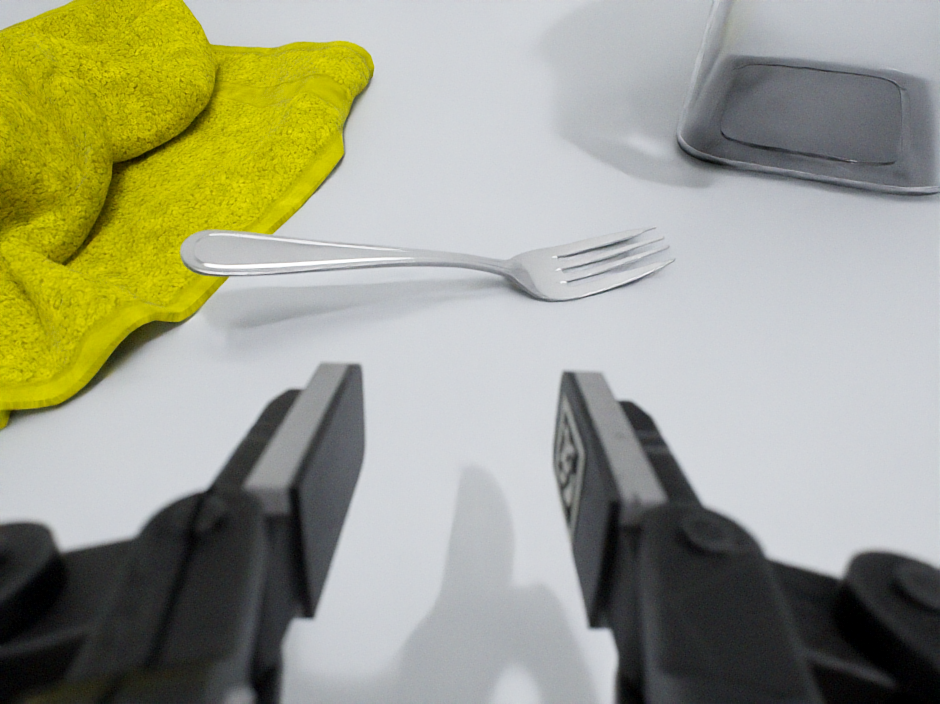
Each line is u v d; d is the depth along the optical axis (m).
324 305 0.218
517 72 0.321
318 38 0.373
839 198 0.232
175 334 0.215
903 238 0.215
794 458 0.163
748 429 0.170
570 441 0.085
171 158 0.287
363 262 0.189
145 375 0.203
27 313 0.214
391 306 0.215
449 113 0.299
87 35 0.350
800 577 0.057
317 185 0.263
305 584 0.068
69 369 0.195
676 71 0.307
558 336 0.199
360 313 0.214
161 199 0.257
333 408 0.079
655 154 0.261
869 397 0.174
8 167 0.217
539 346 0.197
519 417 0.180
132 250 0.242
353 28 0.378
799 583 0.057
